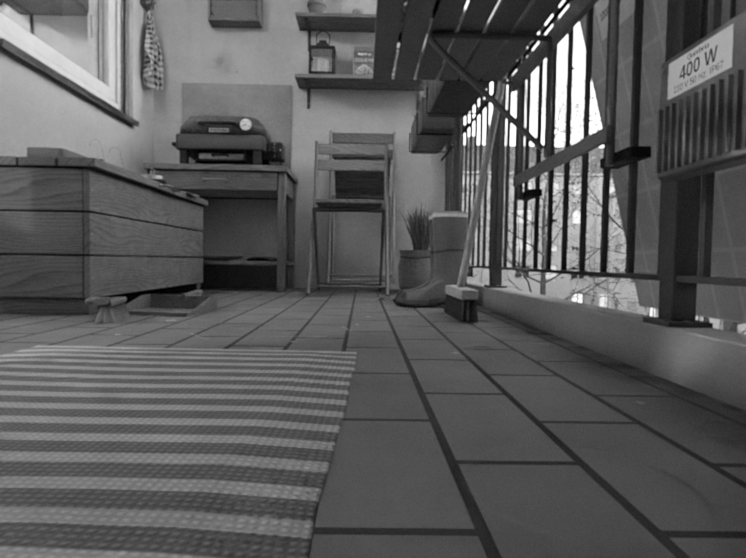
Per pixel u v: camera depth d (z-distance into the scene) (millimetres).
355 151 2877
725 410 643
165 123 3167
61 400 619
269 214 3196
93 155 2470
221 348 1024
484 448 499
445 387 738
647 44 1214
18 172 1533
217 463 438
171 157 3175
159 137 3170
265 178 2743
